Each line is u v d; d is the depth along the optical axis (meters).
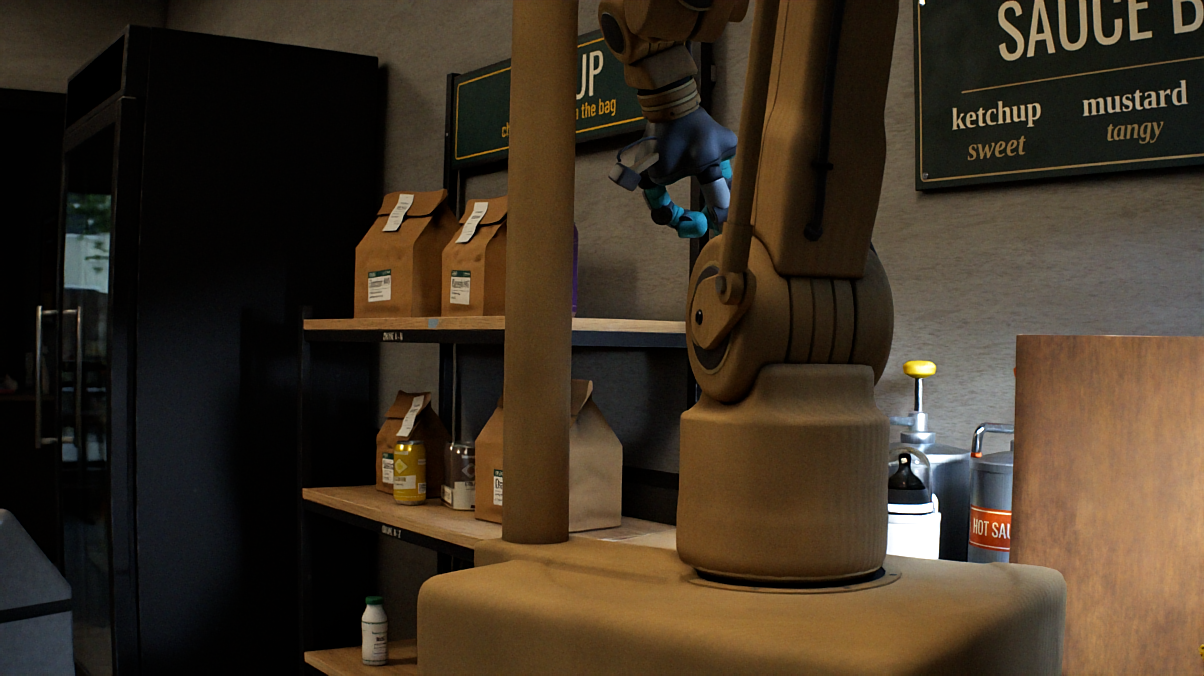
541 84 0.915
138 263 2.753
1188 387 1.057
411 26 3.048
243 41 2.897
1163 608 1.067
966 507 1.569
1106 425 1.112
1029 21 1.584
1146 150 1.445
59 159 6.597
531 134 0.915
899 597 0.773
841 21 0.758
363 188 3.112
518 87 0.922
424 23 2.992
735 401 0.845
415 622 2.988
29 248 7.305
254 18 3.989
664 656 0.689
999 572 0.858
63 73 4.618
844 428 0.798
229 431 2.899
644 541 1.001
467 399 2.788
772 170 0.805
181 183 2.812
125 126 2.723
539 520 0.916
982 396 1.670
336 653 2.576
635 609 0.726
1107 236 1.509
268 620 2.961
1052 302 1.578
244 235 2.915
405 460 2.350
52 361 6.607
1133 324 1.478
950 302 1.717
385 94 3.155
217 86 2.860
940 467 1.536
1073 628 1.129
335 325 2.441
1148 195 1.459
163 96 2.776
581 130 2.379
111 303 2.719
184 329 2.825
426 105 2.971
